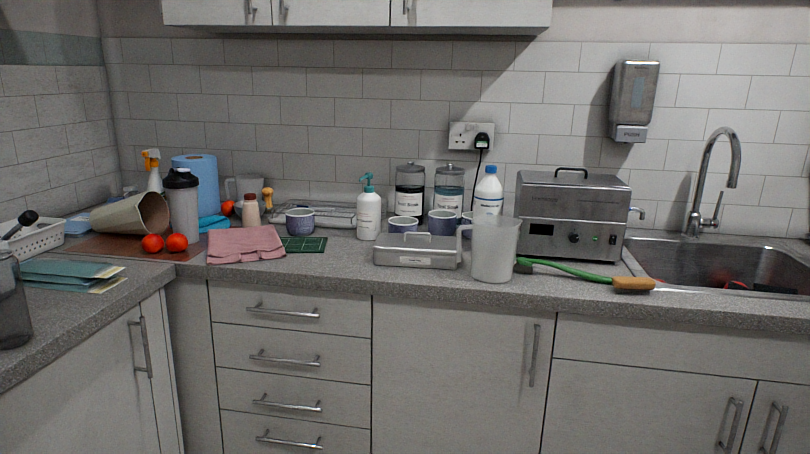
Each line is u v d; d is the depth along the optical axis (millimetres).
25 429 945
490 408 1324
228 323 1396
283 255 1365
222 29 1589
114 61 1844
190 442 1540
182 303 1400
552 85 1609
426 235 1407
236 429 1494
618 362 1226
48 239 1381
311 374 1392
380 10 1357
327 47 1698
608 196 1306
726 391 1200
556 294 1175
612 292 1191
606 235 1335
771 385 1177
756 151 1561
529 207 1349
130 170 1961
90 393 1104
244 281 1298
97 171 1847
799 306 1137
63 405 1031
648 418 1254
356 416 1406
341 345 1349
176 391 1434
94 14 1794
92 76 1793
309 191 1856
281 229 1609
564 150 1659
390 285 1230
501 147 1691
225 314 1385
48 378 989
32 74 1555
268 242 1448
